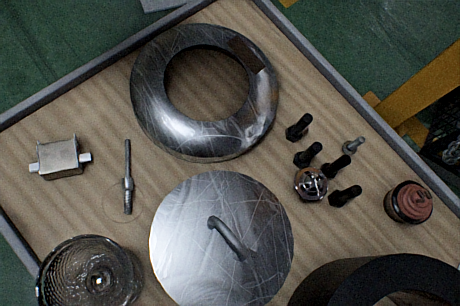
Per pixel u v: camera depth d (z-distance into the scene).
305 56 0.656
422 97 1.037
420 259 0.435
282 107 0.617
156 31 0.613
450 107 1.360
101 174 0.541
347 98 0.637
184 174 0.559
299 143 0.602
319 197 0.550
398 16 1.524
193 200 0.396
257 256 0.388
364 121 0.632
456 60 0.894
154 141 0.553
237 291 0.374
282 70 0.639
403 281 0.424
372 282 0.419
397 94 1.100
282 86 0.629
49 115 0.557
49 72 1.235
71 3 1.325
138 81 0.550
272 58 0.643
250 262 0.385
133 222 0.527
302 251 0.549
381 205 0.590
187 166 0.563
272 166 0.583
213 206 0.397
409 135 1.360
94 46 1.287
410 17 1.532
